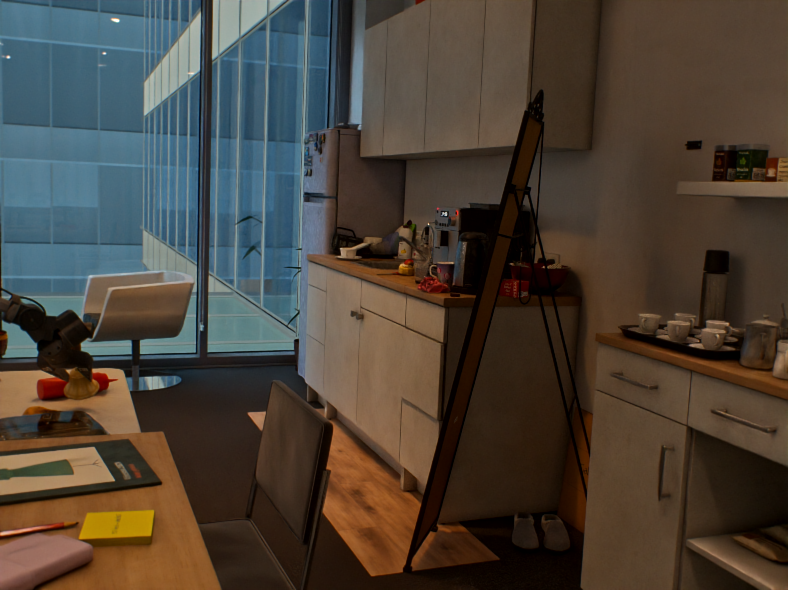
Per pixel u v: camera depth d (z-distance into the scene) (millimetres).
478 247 3356
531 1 3217
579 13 3287
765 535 2264
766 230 2540
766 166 2377
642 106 3087
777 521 2369
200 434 4430
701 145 2800
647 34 3059
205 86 5807
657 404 2331
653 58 3028
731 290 2675
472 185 4390
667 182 2960
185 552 923
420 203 5040
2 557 846
